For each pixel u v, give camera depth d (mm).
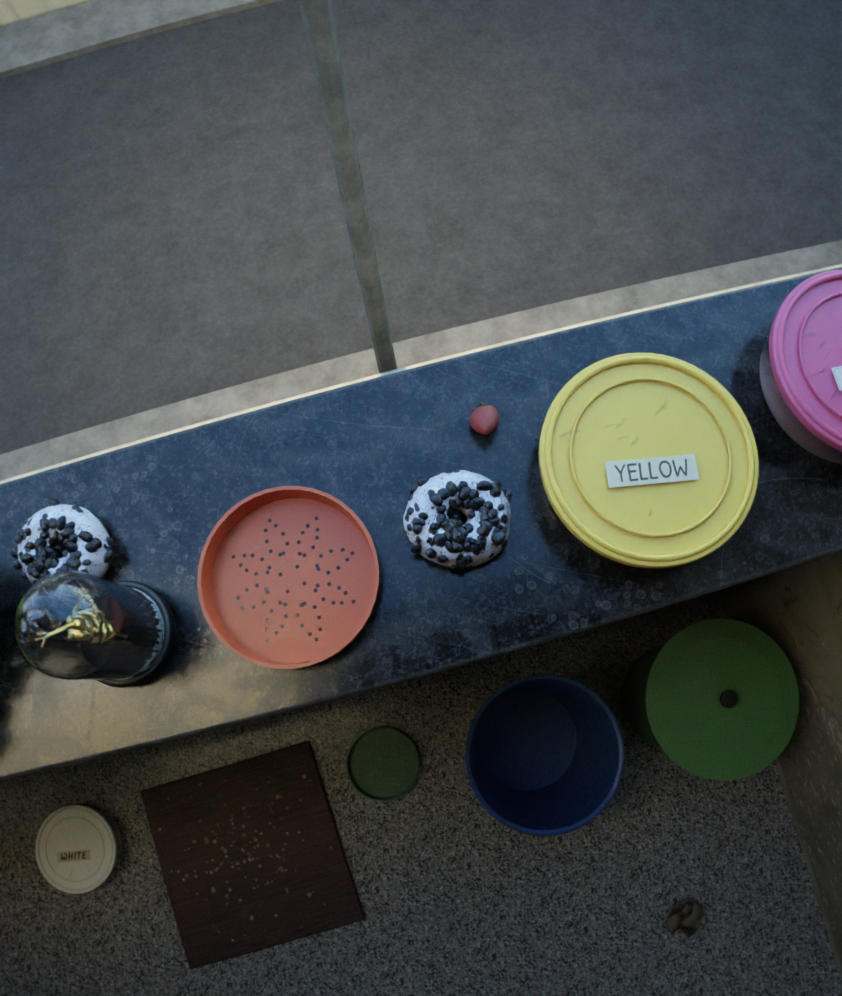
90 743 547
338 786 1383
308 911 1314
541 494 590
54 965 1301
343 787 1382
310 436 605
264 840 1348
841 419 550
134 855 1353
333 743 1403
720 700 1099
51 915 1325
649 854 1339
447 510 560
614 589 570
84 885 1295
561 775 1377
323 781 1386
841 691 1066
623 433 550
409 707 1418
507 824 1089
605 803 1094
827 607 1054
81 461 605
